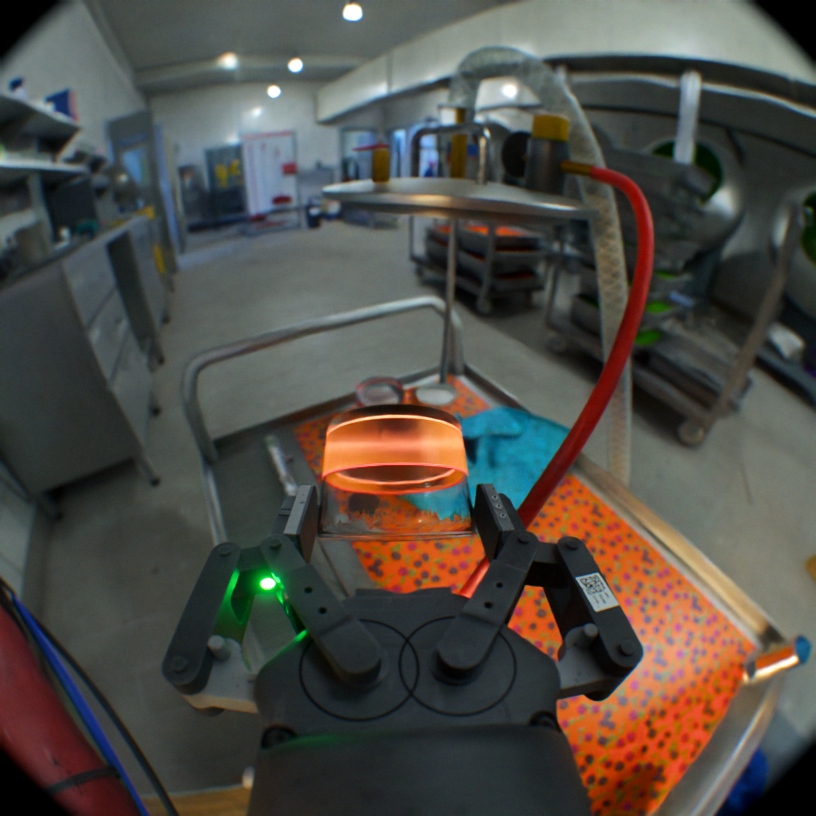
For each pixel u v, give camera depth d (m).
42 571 0.736
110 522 0.983
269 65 4.341
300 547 0.126
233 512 0.411
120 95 2.562
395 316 2.360
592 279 1.613
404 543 0.386
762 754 0.226
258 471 0.469
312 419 0.561
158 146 3.329
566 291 2.981
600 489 0.447
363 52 4.687
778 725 0.264
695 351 1.543
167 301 2.808
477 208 0.191
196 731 0.523
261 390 1.658
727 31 0.800
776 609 0.654
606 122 3.476
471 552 0.376
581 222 3.563
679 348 1.626
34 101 0.635
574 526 0.398
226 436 0.492
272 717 0.058
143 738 0.460
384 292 2.746
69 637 0.610
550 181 0.249
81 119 1.505
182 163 6.002
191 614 0.082
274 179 4.673
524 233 2.418
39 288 0.599
